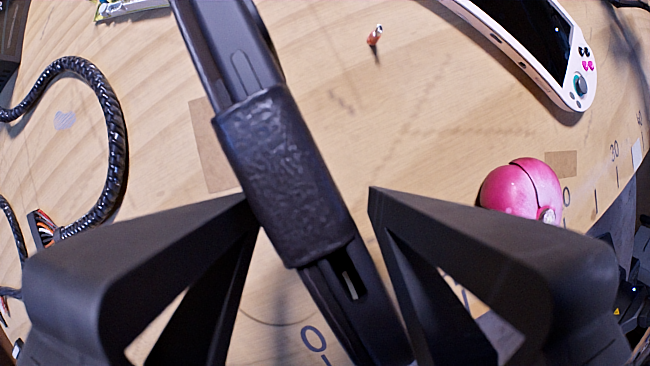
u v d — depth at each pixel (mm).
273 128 65
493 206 136
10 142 133
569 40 131
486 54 147
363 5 140
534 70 135
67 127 138
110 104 130
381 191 87
